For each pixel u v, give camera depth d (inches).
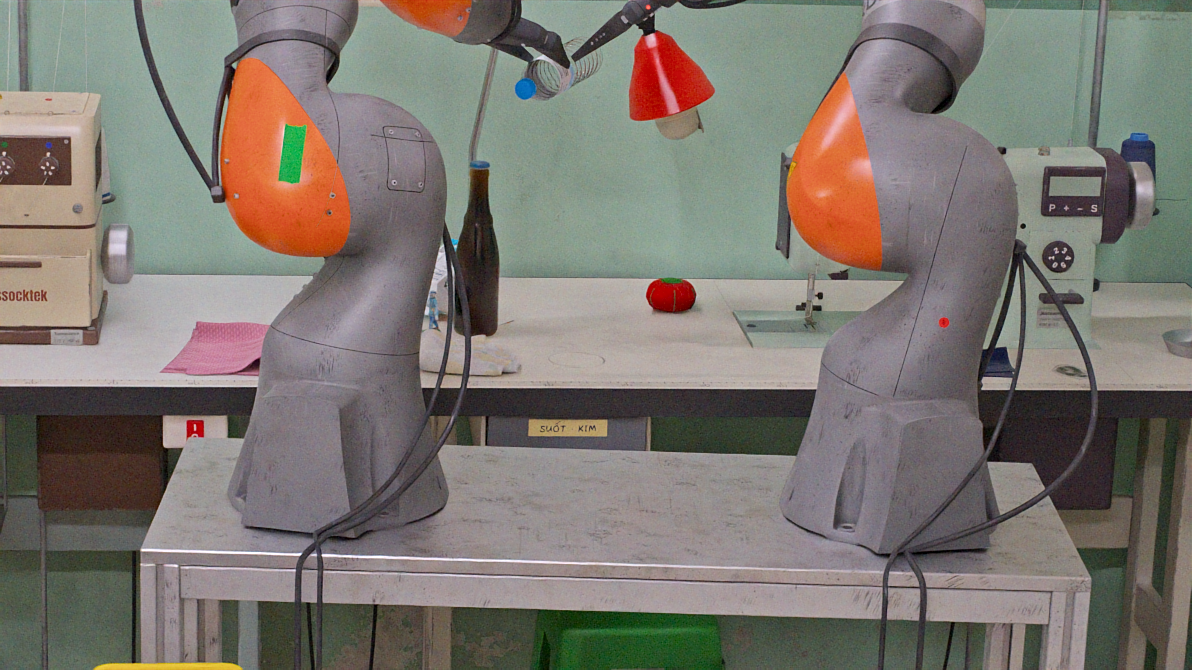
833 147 115.52
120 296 151.57
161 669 96.06
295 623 112.76
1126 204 147.65
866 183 114.35
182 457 124.83
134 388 135.57
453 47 155.46
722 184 159.18
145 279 155.23
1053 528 119.75
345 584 113.87
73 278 141.23
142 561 113.45
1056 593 114.16
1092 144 158.34
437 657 149.09
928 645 168.22
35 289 141.18
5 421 143.83
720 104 157.91
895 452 114.88
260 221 113.57
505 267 159.17
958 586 114.04
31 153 139.73
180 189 156.01
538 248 159.07
